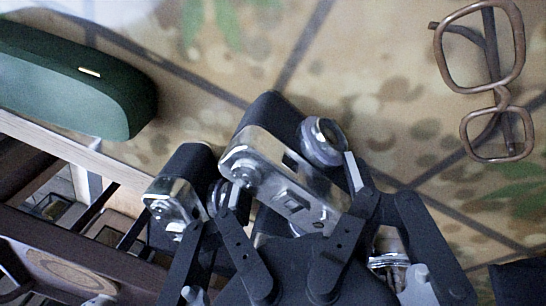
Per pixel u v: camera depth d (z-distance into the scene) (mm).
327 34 170
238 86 211
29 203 2153
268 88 206
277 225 263
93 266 399
